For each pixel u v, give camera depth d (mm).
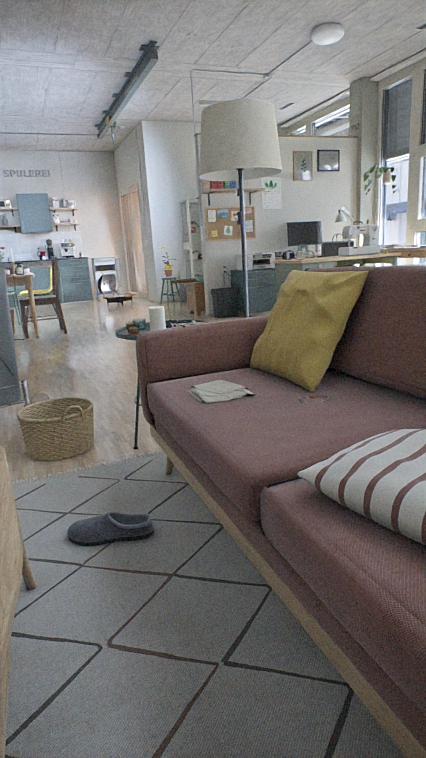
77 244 10570
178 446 1565
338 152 6918
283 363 1646
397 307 1415
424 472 784
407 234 6754
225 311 6491
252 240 6743
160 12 4588
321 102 7824
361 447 888
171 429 1475
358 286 1520
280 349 1656
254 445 1148
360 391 1501
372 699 751
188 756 871
